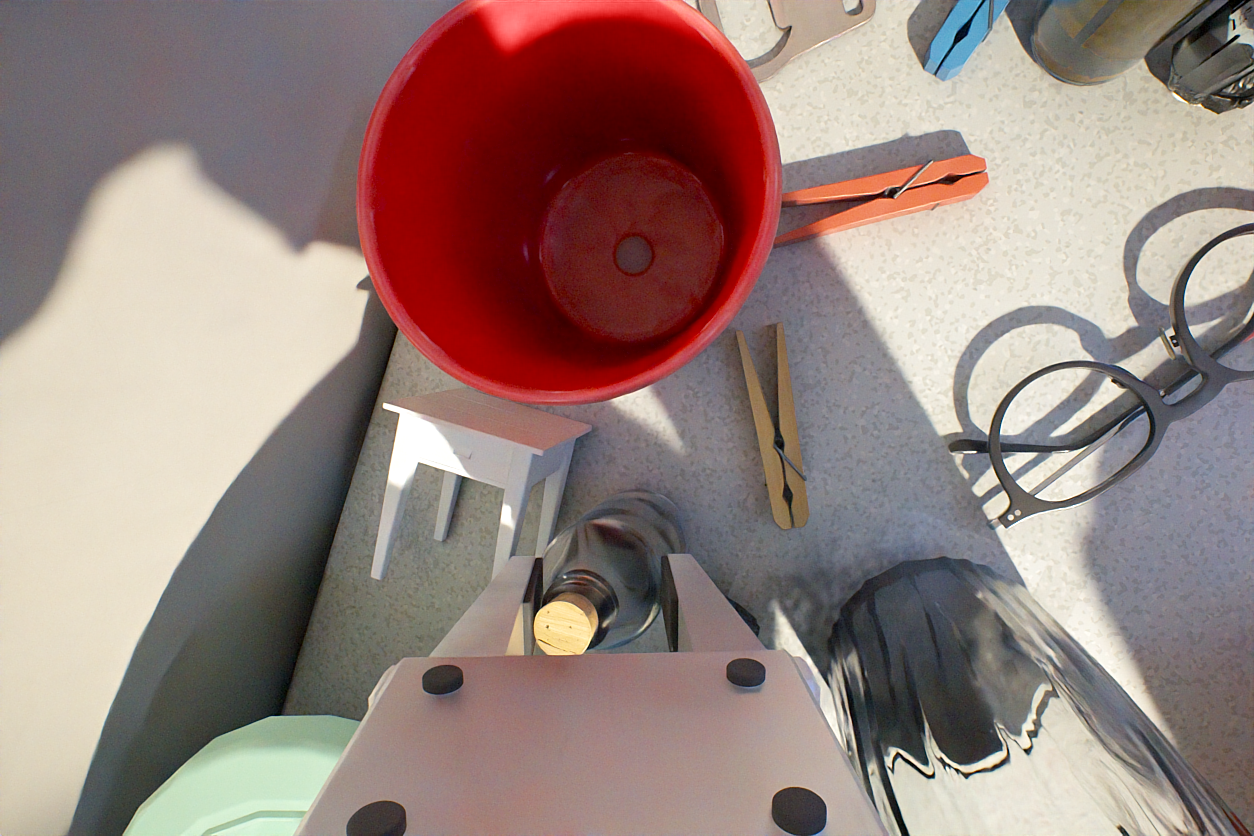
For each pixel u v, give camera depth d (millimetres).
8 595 174
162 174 170
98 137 153
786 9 243
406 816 76
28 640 184
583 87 209
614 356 235
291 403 251
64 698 203
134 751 240
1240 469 232
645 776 83
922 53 239
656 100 211
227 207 192
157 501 208
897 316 248
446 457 229
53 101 142
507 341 210
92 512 187
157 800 188
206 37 167
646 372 169
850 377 253
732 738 91
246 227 201
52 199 148
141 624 221
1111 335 236
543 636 174
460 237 216
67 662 199
